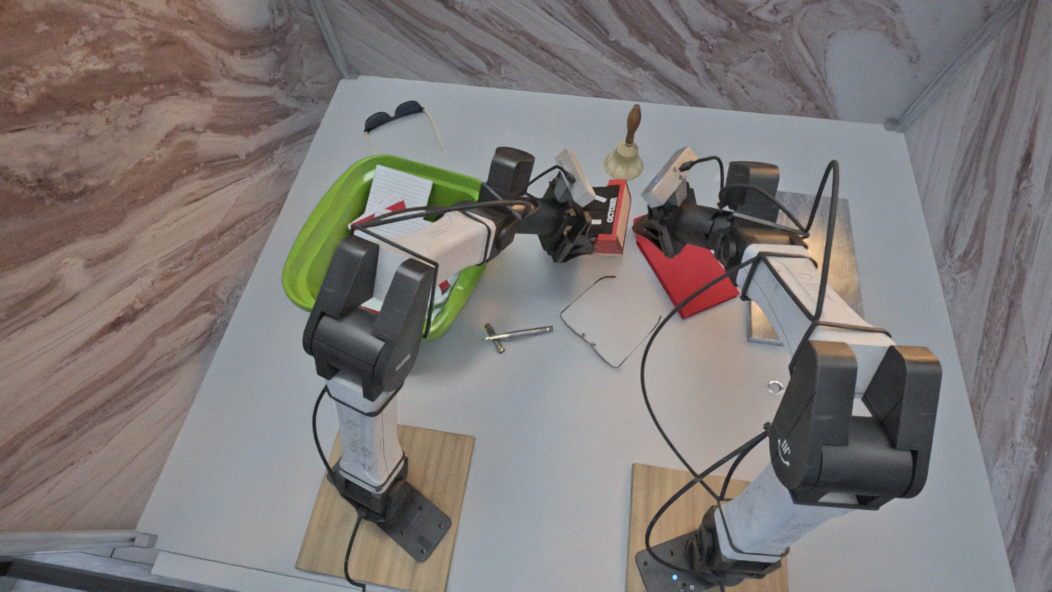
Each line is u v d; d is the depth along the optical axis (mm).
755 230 556
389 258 457
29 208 532
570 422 785
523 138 1054
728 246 566
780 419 408
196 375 814
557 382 814
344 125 1085
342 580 695
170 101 693
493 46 1027
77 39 558
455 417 793
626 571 688
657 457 758
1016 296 726
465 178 840
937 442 757
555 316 867
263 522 731
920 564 685
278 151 953
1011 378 717
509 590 684
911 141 1007
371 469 556
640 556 677
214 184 797
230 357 848
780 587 665
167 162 701
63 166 562
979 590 670
